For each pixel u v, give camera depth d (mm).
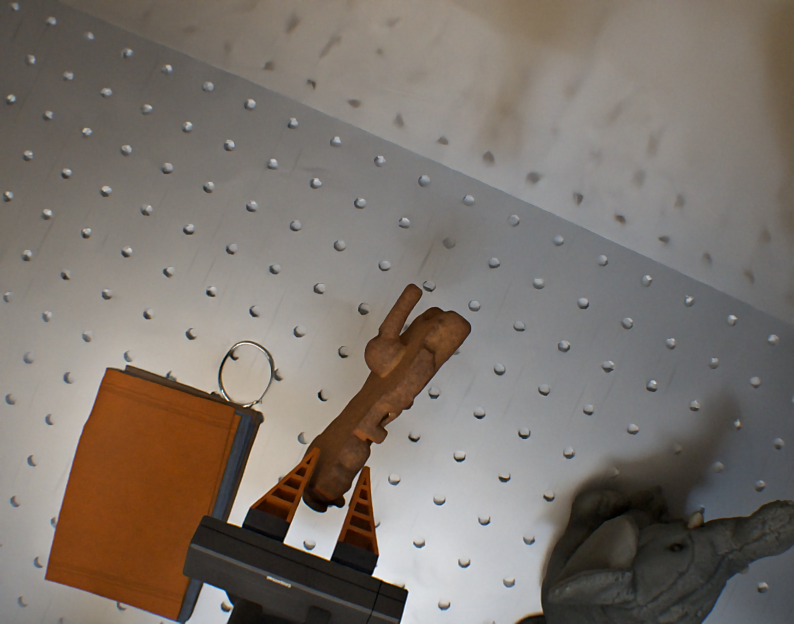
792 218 714
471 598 1038
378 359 699
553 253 1064
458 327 694
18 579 1039
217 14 864
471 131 889
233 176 1069
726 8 457
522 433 1062
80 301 1060
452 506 1045
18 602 1038
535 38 607
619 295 1060
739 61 506
